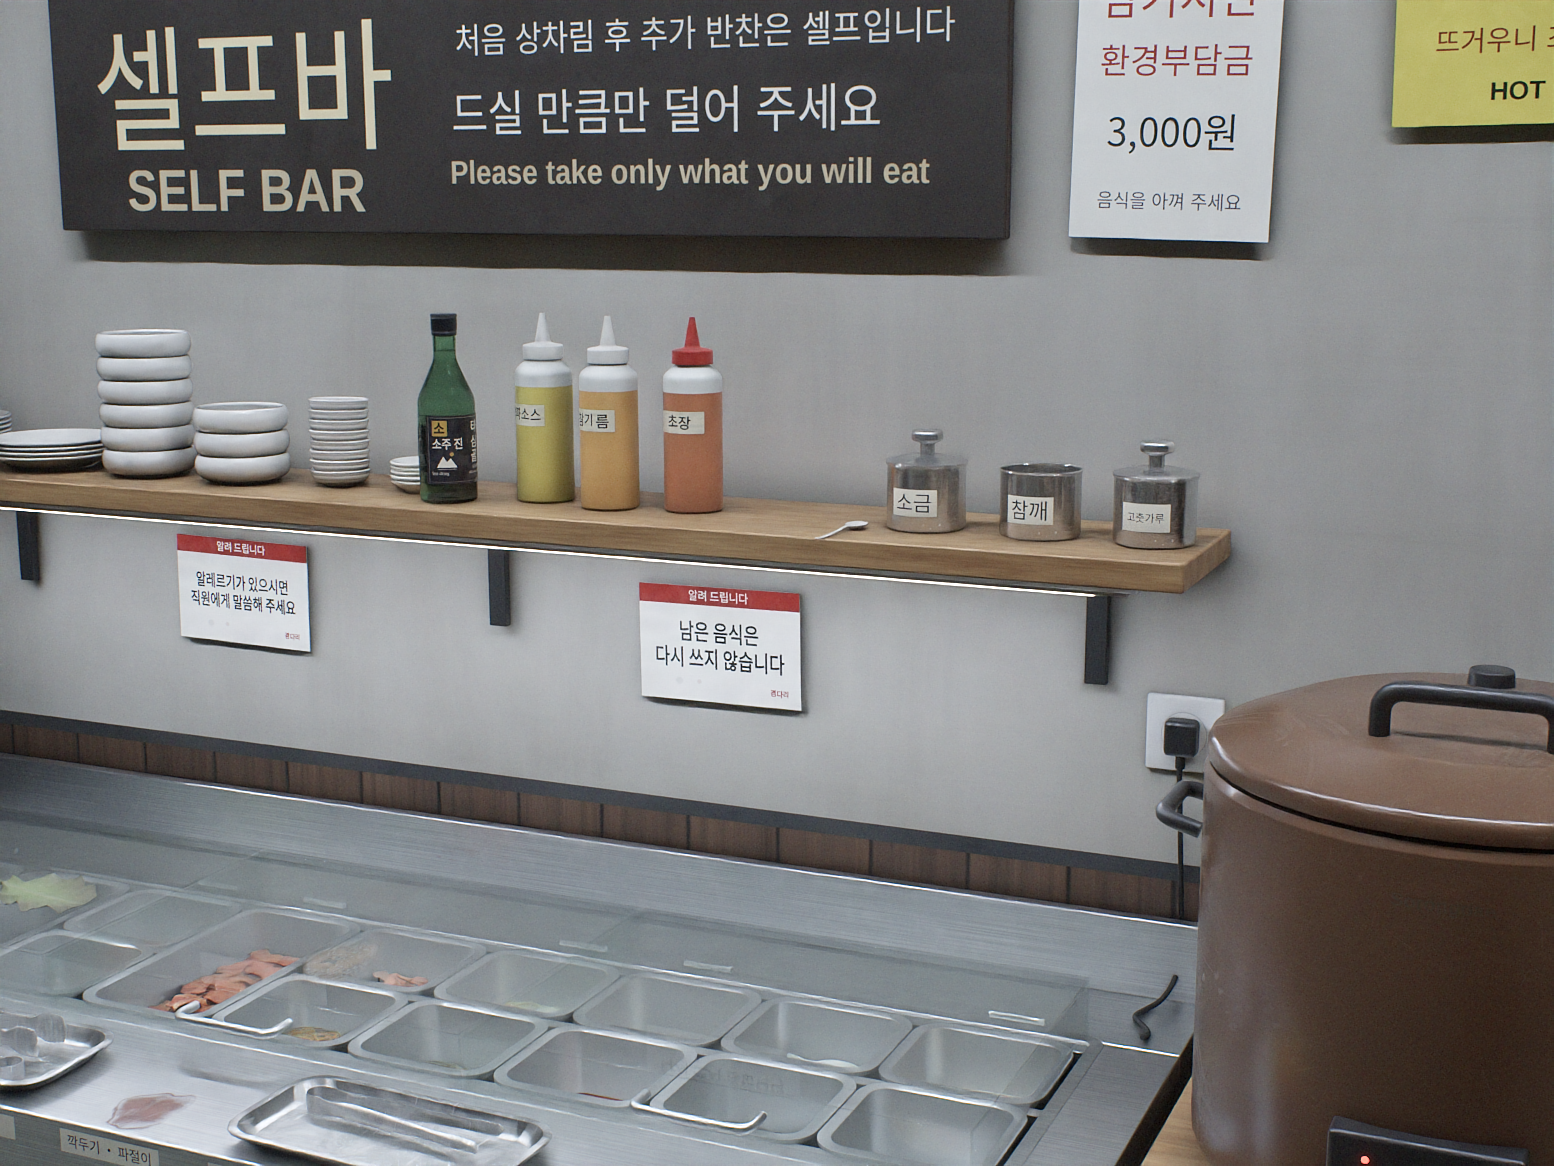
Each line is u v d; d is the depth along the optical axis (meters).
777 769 2.444
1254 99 2.073
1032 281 2.213
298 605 2.674
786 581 2.395
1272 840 1.668
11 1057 2.071
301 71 2.508
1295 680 2.173
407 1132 1.925
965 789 2.349
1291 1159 1.688
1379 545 2.113
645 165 2.343
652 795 2.520
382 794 2.687
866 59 2.214
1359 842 1.602
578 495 2.402
